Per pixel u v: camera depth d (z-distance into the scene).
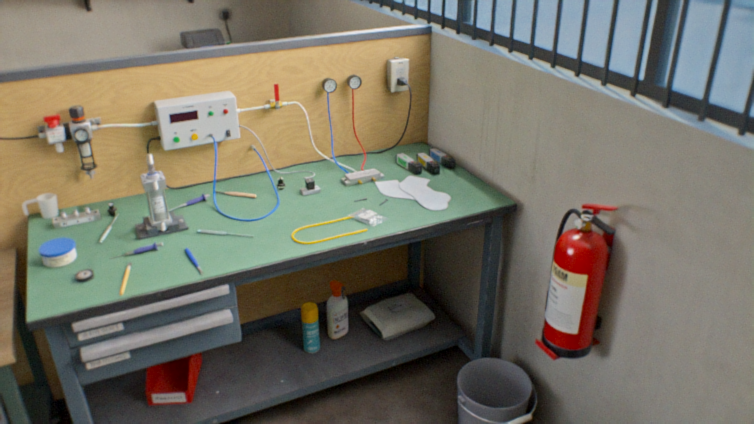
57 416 2.395
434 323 2.671
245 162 2.377
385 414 2.452
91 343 1.722
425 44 2.498
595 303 1.820
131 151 2.177
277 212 2.104
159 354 1.827
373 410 2.471
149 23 3.667
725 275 1.502
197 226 2.022
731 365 1.537
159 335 1.762
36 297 1.678
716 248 1.510
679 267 1.623
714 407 1.610
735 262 1.470
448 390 2.566
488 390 2.414
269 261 1.833
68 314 1.625
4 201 2.064
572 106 1.859
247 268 1.804
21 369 2.330
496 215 2.134
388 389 2.574
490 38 2.225
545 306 1.984
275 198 2.197
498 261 2.274
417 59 2.511
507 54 2.130
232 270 1.791
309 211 2.109
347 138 2.522
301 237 1.955
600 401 2.017
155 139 2.153
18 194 2.075
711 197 1.494
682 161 1.548
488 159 2.313
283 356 2.491
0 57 3.411
